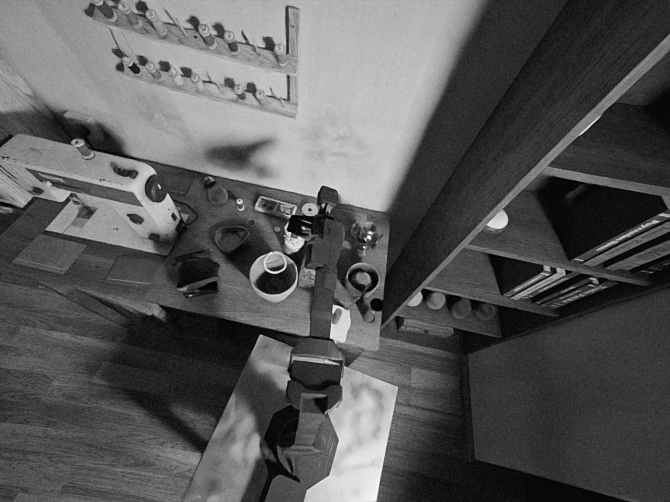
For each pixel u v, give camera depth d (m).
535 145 0.551
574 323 1.027
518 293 1.019
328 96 0.814
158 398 1.415
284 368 0.902
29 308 1.553
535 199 0.908
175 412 1.395
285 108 0.829
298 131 0.930
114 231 0.995
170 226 0.959
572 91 0.493
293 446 0.647
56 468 1.264
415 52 0.686
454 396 1.577
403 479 1.371
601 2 0.485
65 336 1.505
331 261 0.592
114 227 1.002
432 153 0.910
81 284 0.897
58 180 0.785
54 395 1.382
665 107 0.680
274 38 0.717
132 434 1.339
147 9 0.722
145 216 0.865
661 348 0.783
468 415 1.492
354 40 0.688
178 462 1.308
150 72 0.825
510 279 1.030
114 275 0.918
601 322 0.939
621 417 0.839
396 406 1.519
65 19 0.784
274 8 0.667
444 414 1.528
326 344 0.534
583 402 0.945
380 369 1.601
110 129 1.075
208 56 0.784
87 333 1.522
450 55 0.679
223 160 1.100
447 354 1.686
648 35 0.392
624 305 0.886
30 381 1.400
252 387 0.866
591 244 0.749
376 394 0.896
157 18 0.682
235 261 0.994
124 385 1.427
